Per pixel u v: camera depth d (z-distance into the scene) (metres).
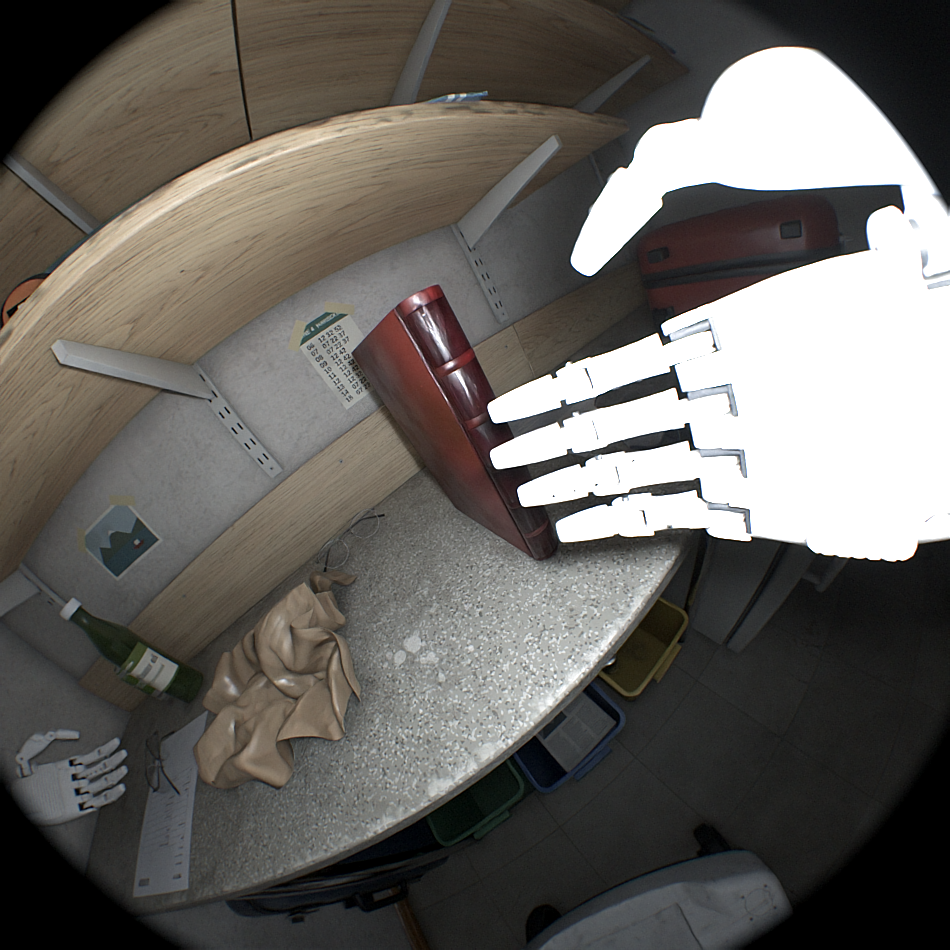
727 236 0.278
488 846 0.456
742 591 0.439
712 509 0.076
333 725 0.184
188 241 0.118
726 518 0.073
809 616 0.486
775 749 0.323
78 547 0.250
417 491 0.472
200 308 0.204
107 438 0.241
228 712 0.171
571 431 0.105
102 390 0.165
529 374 0.598
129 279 0.102
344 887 0.212
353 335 0.417
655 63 0.235
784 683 0.422
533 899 0.296
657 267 0.415
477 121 0.151
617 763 0.526
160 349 0.205
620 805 0.430
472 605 0.245
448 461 0.255
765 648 0.522
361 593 0.330
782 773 0.269
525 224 0.499
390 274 0.415
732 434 0.062
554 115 0.168
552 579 0.227
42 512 0.182
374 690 0.212
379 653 0.244
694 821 0.308
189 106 0.112
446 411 0.181
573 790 0.516
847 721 0.238
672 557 0.184
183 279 0.148
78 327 0.091
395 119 0.121
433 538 0.352
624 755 0.534
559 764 0.591
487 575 0.265
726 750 0.400
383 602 0.300
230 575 0.400
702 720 0.495
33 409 0.093
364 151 0.140
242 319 0.301
